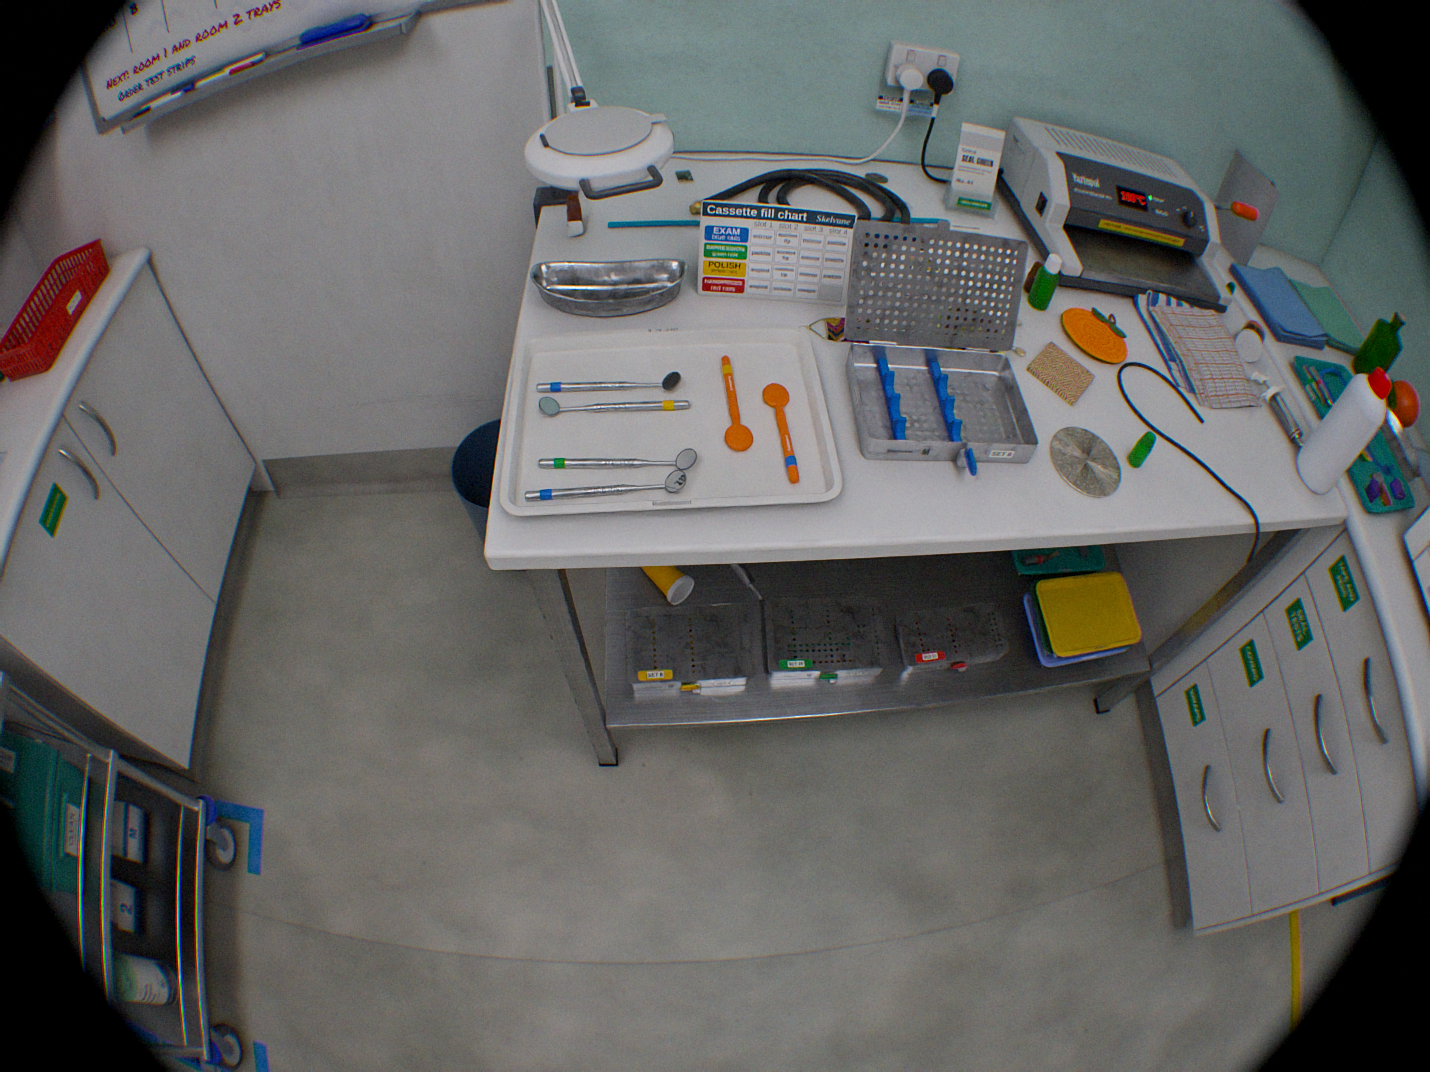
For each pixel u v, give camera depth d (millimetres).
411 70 905
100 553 955
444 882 1260
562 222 975
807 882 1307
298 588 1602
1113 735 1475
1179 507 745
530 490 714
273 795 1308
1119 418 818
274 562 1637
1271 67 804
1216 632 1177
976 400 815
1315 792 801
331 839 1276
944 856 1334
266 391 1450
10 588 665
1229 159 1023
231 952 1073
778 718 1236
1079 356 876
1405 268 870
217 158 933
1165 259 973
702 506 691
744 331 826
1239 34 770
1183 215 926
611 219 980
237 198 1019
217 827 1148
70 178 814
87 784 729
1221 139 987
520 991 1147
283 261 1167
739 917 1264
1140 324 935
